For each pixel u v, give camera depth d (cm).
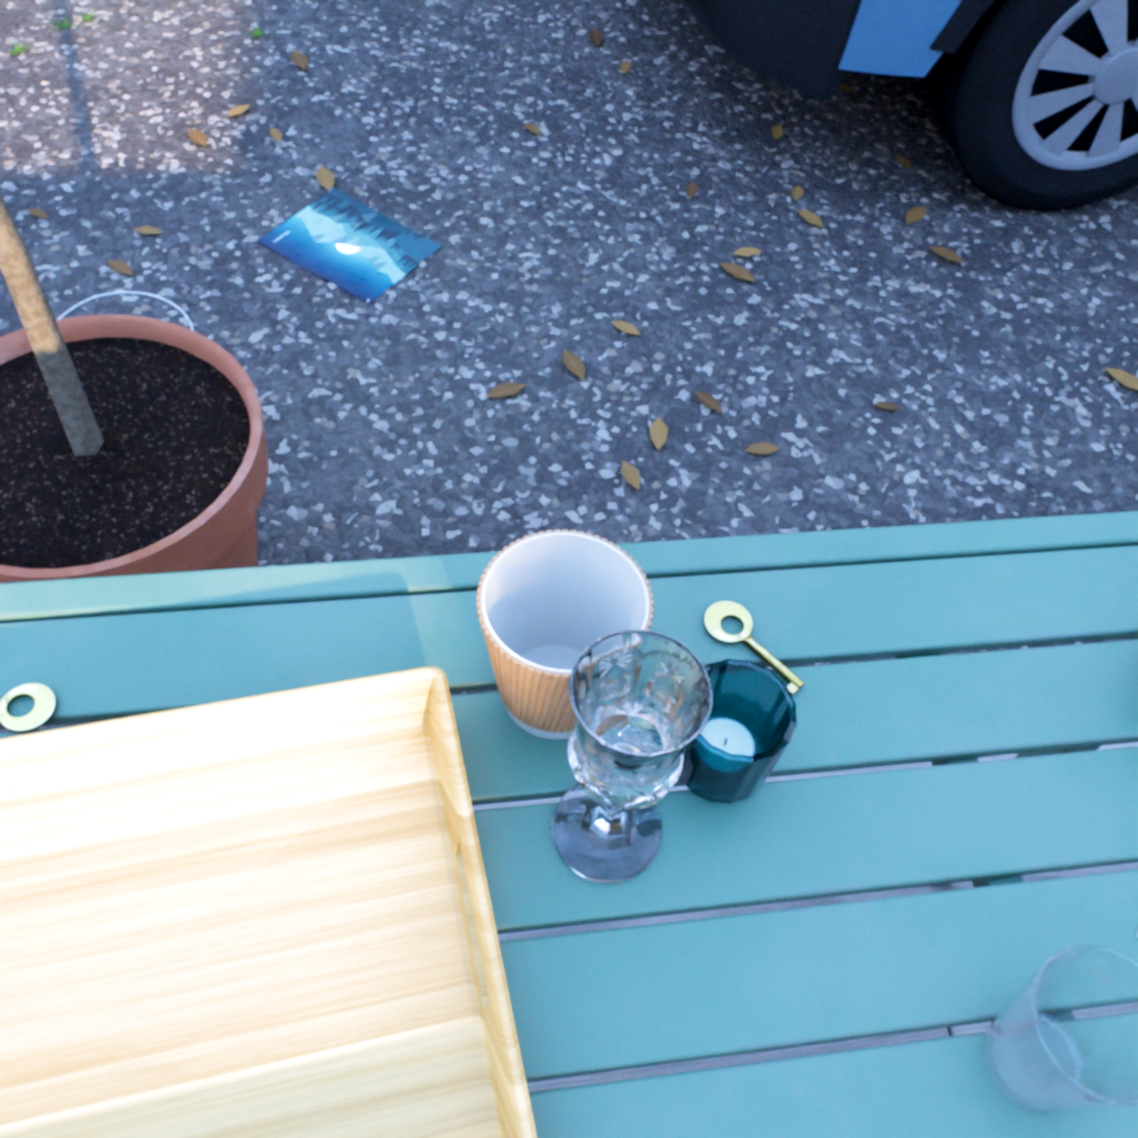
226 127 226.6
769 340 201.7
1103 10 192.7
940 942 64.0
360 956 60.4
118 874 62.0
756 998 61.4
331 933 61.0
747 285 209.7
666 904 64.1
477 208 217.5
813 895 65.3
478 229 213.8
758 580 78.1
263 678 70.6
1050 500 184.1
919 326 207.1
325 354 191.1
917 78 257.9
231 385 137.8
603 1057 59.0
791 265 214.7
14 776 62.8
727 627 75.6
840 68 197.6
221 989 58.9
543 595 69.2
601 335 199.1
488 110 237.2
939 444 189.7
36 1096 55.3
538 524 172.8
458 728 69.6
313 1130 55.3
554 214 218.3
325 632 72.9
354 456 178.2
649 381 193.2
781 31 197.5
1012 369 202.2
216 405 135.6
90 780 64.8
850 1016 61.2
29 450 129.1
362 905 62.0
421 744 68.0
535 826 66.2
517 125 234.8
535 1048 59.0
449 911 62.2
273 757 66.8
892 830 67.8
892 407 193.0
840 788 69.2
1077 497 185.0
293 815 64.7
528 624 70.7
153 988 58.6
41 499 125.2
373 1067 57.2
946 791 69.6
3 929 59.8
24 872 61.7
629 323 200.3
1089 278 219.4
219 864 62.7
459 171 224.0
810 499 180.3
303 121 229.8
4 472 127.0
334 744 67.6
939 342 204.9
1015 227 227.3
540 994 60.6
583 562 66.8
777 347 200.8
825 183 231.1
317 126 229.2
